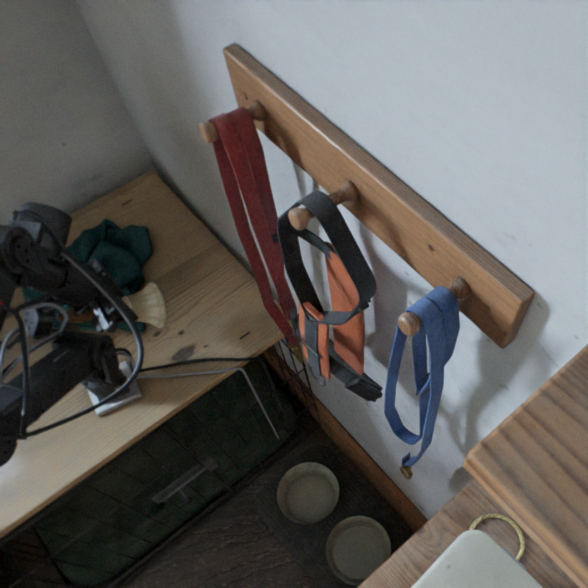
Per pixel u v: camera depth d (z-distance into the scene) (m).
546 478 0.239
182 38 0.687
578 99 0.304
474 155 0.399
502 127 0.361
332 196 0.524
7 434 0.695
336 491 1.531
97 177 1.211
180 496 1.483
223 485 1.429
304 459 1.605
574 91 0.303
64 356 0.847
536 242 0.405
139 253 1.127
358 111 0.482
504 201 0.405
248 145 0.587
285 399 1.617
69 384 0.838
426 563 0.706
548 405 0.254
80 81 1.052
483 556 0.545
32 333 0.830
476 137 0.386
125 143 1.201
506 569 0.540
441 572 0.538
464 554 0.546
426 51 0.372
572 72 0.297
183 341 1.062
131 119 1.173
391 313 0.711
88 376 0.896
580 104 0.305
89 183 1.208
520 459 0.242
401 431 0.802
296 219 0.504
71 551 1.414
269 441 1.439
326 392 1.363
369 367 0.939
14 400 0.733
